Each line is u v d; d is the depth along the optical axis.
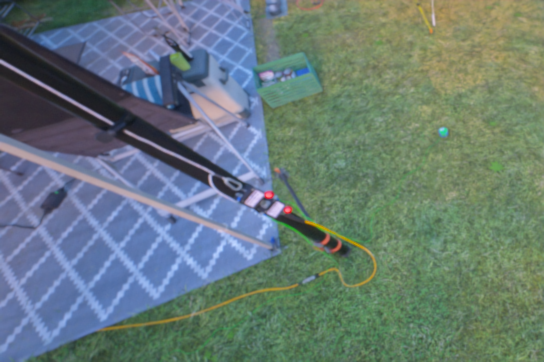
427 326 1.362
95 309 1.422
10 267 1.544
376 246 1.582
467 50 2.568
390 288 1.459
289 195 1.768
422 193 1.763
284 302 1.430
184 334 1.359
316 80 2.191
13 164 1.931
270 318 1.391
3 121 0.993
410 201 1.734
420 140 1.998
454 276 1.483
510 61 2.471
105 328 1.373
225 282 1.476
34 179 1.859
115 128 0.520
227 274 1.505
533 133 1.992
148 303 1.433
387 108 2.175
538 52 2.536
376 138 2.003
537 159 1.884
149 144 0.581
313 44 2.657
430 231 1.624
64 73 0.458
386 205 1.721
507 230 1.615
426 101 2.213
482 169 1.836
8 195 1.798
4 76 0.411
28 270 1.532
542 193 1.750
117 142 1.354
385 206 1.716
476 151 1.936
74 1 3.171
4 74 0.408
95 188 1.815
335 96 2.257
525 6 2.975
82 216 1.706
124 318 1.397
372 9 2.989
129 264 1.543
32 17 2.879
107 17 2.984
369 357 1.295
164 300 1.440
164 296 1.452
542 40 2.630
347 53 2.572
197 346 1.331
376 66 2.462
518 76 2.360
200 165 0.684
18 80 0.419
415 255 1.545
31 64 0.421
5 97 0.936
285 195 1.770
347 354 1.305
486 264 1.510
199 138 2.034
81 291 1.469
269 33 2.754
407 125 2.078
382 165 1.885
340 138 2.001
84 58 2.586
